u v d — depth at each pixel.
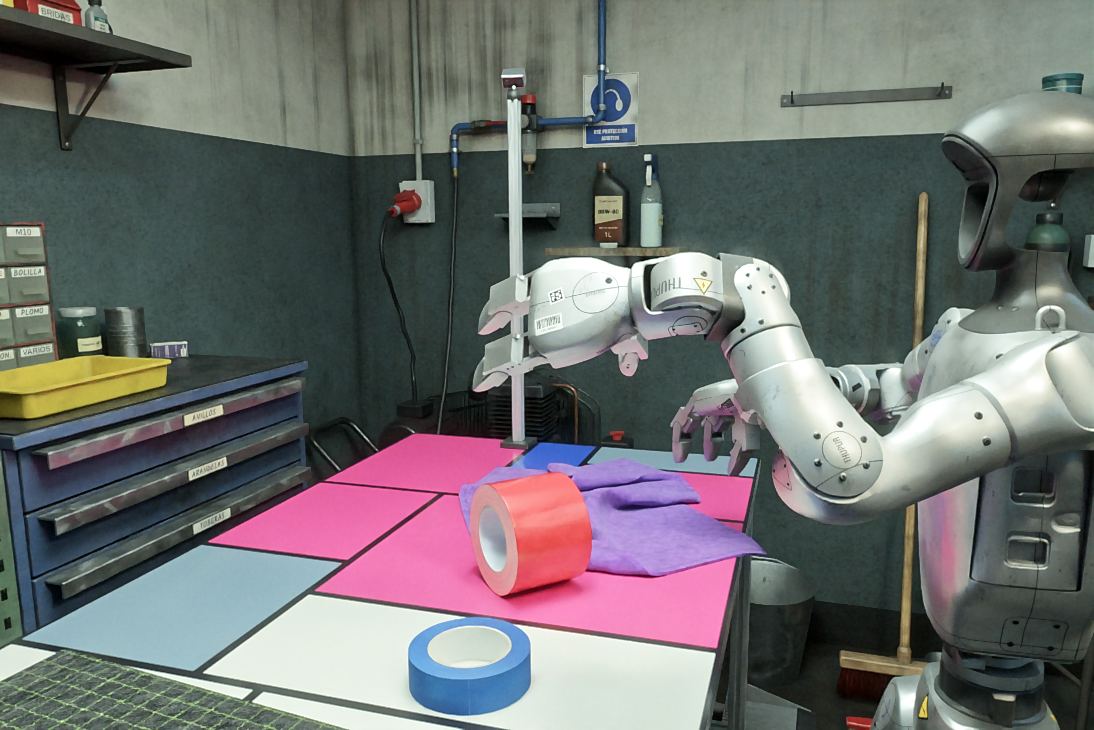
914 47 2.096
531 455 1.601
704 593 0.990
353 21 2.569
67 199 1.661
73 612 0.952
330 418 2.605
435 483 1.428
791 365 0.573
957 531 0.692
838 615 2.388
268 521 1.247
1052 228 1.957
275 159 2.285
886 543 2.313
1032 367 0.570
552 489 0.984
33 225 1.446
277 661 0.841
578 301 0.631
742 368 0.595
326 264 2.545
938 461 0.552
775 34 2.194
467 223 2.557
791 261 2.273
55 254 1.641
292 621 0.927
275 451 1.627
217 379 1.465
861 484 0.544
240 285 2.170
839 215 2.215
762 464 2.388
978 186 0.750
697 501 1.310
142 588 1.015
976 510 0.678
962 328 0.741
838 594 2.378
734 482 1.422
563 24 2.366
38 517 1.129
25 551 1.118
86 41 1.415
